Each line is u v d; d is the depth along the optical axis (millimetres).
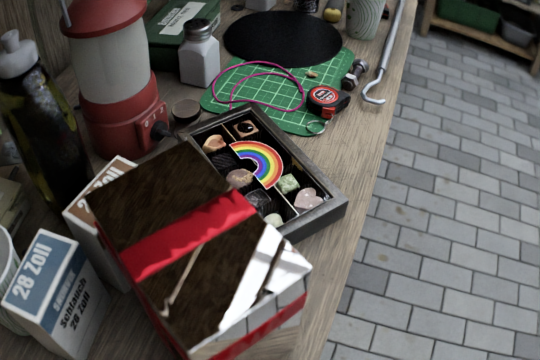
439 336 1265
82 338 350
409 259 1450
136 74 450
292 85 630
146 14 779
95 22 376
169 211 292
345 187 514
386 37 751
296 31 730
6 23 504
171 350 354
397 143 1814
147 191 301
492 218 1578
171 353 375
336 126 582
